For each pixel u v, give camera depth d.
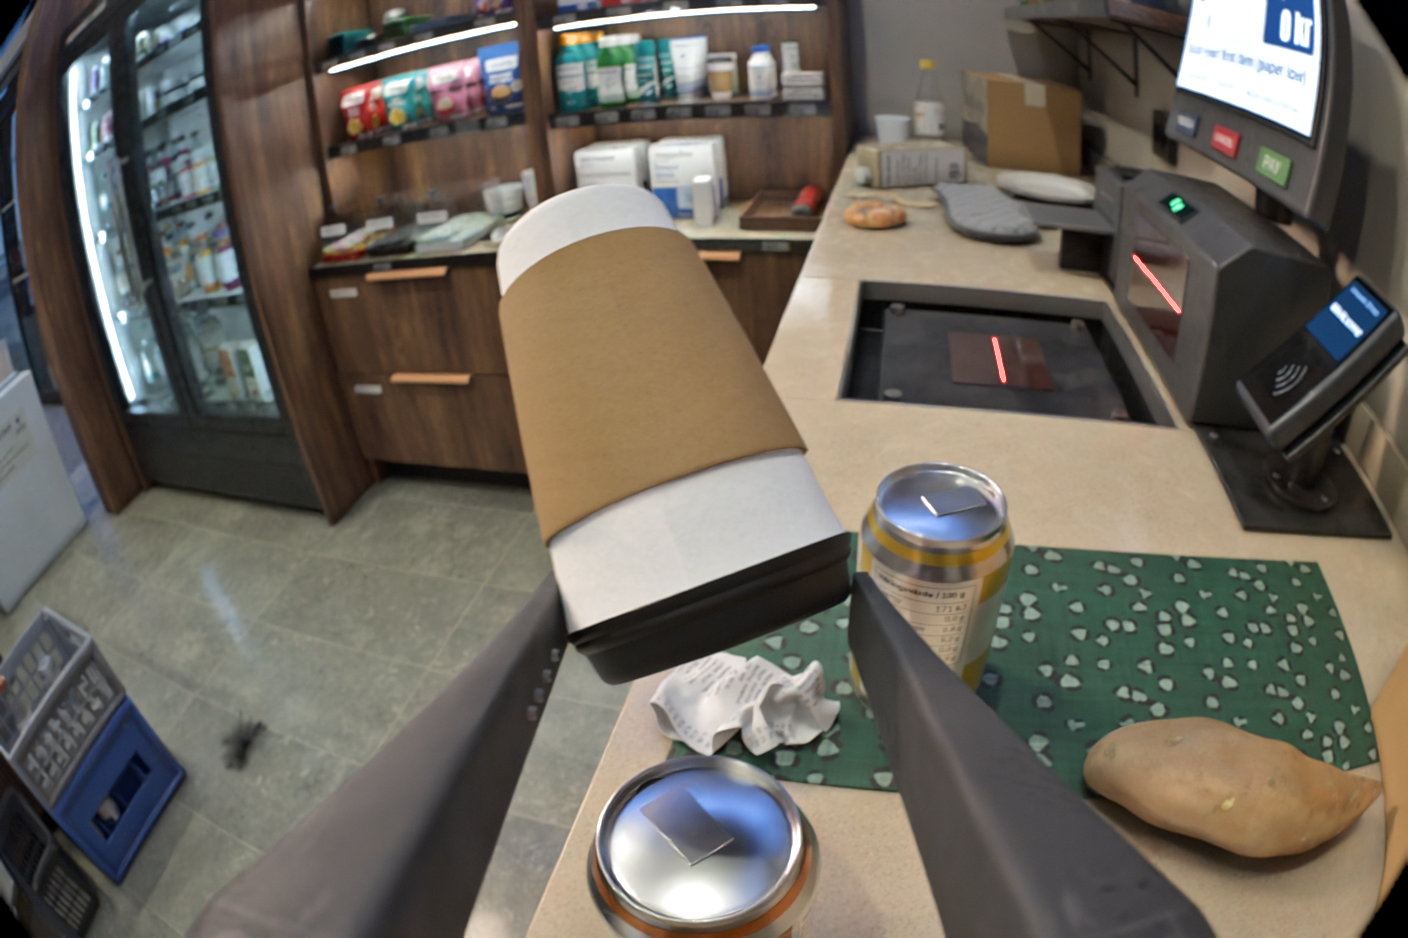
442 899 0.077
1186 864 0.242
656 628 0.141
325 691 1.572
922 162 1.248
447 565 1.948
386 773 0.087
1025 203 0.886
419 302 1.882
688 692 0.366
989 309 0.831
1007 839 0.074
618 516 0.146
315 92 1.736
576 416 0.151
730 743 0.343
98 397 2.150
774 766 0.330
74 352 1.995
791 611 0.144
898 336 0.767
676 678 0.373
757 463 0.150
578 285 0.156
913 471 0.320
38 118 1.468
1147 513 0.455
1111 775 0.267
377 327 1.961
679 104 1.592
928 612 0.289
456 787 0.089
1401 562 0.355
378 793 0.082
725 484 0.145
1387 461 0.409
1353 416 0.478
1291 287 0.440
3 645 1.624
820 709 0.337
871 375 0.786
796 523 0.148
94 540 2.153
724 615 0.140
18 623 1.732
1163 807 0.241
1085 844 0.070
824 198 1.872
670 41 1.564
